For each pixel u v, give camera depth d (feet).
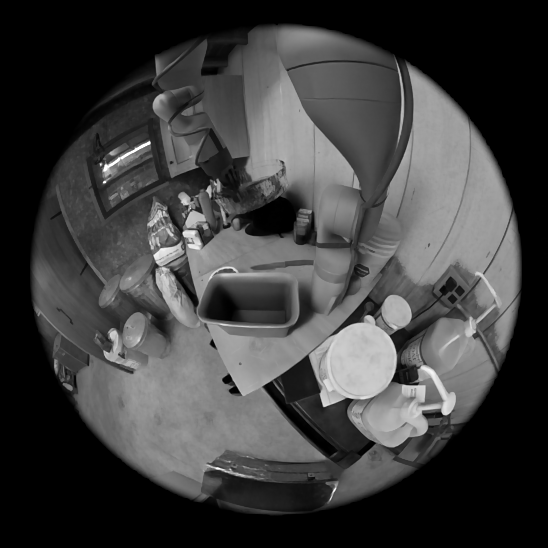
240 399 2.563
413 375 0.574
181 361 3.201
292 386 1.018
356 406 0.673
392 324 1.008
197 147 0.610
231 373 0.920
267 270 1.740
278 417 2.196
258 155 2.490
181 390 2.511
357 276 1.271
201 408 2.223
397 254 1.268
